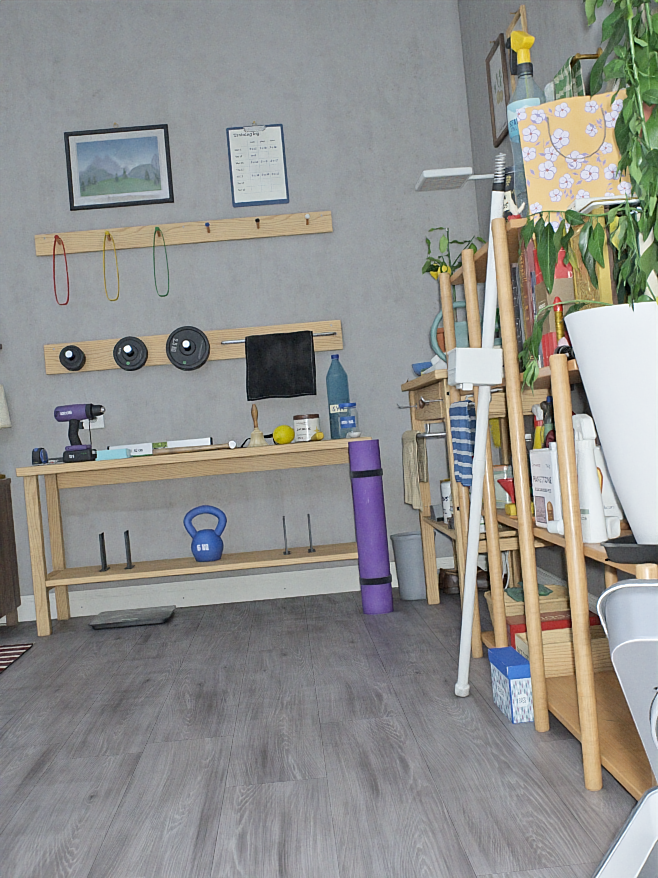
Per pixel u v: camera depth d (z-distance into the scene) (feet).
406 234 14.481
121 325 14.311
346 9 14.456
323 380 14.426
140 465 12.885
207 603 14.300
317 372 14.423
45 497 14.260
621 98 6.530
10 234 14.251
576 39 9.398
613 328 4.882
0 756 7.754
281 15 14.417
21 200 14.259
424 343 14.486
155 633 12.416
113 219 14.311
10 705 9.359
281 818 6.016
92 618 13.941
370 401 14.452
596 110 6.551
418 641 10.648
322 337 14.363
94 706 9.074
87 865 5.548
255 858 5.465
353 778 6.610
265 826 5.911
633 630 2.477
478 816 5.779
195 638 11.879
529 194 6.607
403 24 14.489
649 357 4.783
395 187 14.477
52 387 14.269
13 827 6.217
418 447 11.463
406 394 14.474
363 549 12.449
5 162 14.251
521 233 6.224
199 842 5.752
